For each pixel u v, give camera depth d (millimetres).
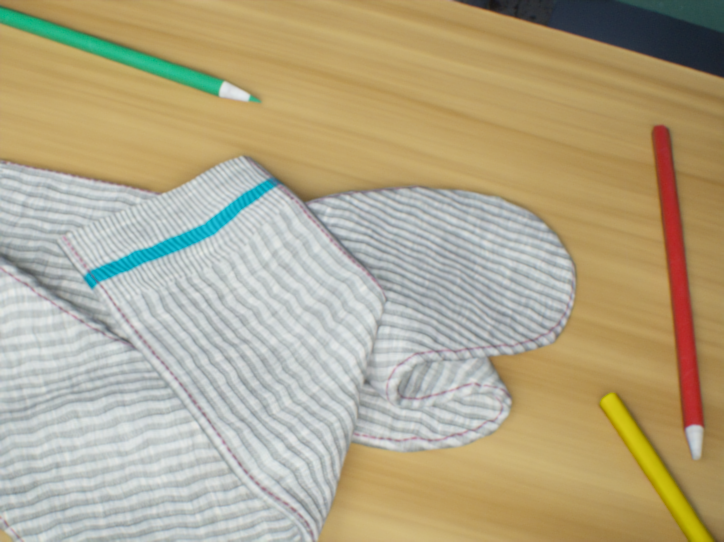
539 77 613
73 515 465
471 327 510
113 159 562
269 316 509
